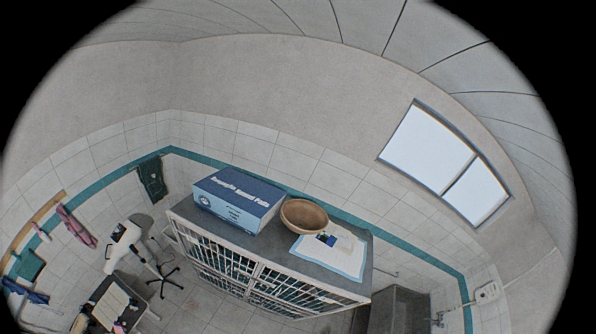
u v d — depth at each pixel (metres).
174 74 0.696
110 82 0.325
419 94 0.459
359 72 0.504
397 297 1.672
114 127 0.607
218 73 0.680
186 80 0.738
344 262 0.914
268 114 0.846
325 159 0.943
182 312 1.491
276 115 0.838
